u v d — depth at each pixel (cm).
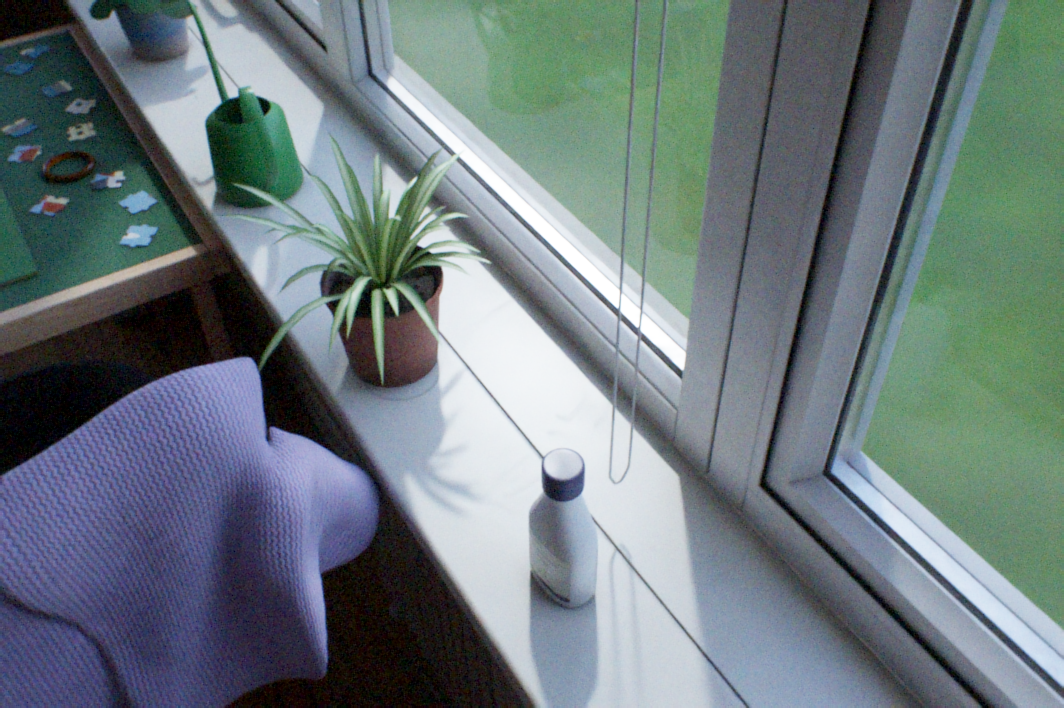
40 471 72.1
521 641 80.5
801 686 77.3
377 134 139.5
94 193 135.9
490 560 86.0
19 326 118.7
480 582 84.4
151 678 84.7
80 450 73.2
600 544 87.0
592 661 79.1
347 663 160.9
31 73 159.9
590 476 92.4
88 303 121.8
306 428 197.1
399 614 150.4
